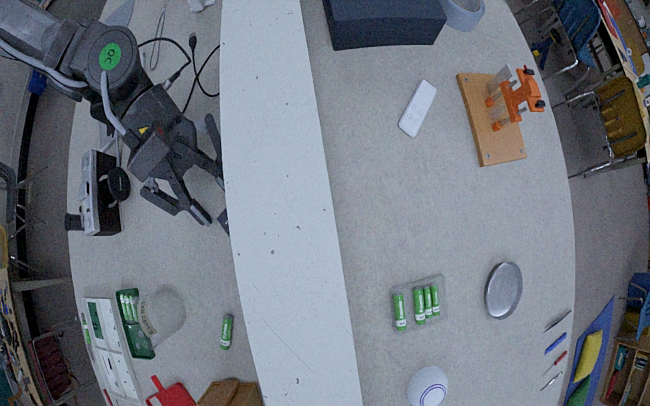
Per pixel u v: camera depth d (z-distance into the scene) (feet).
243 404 0.827
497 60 1.136
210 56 1.141
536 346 0.980
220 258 1.053
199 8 1.136
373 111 1.104
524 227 1.048
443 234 1.052
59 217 3.605
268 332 0.645
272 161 0.686
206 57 1.145
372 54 1.132
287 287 0.656
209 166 0.902
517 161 1.080
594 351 2.711
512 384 0.963
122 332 1.014
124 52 0.448
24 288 1.583
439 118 1.100
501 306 1.008
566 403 2.971
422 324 0.966
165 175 0.805
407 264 1.043
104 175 0.956
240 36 0.727
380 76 1.120
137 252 1.056
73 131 1.137
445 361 0.997
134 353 0.987
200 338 1.019
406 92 1.112
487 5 1.181
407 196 1.069
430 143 1.089
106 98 0.438
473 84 1.077
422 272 1.039
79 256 1.054
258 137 0.693
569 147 3.631
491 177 1.073
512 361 0.980
